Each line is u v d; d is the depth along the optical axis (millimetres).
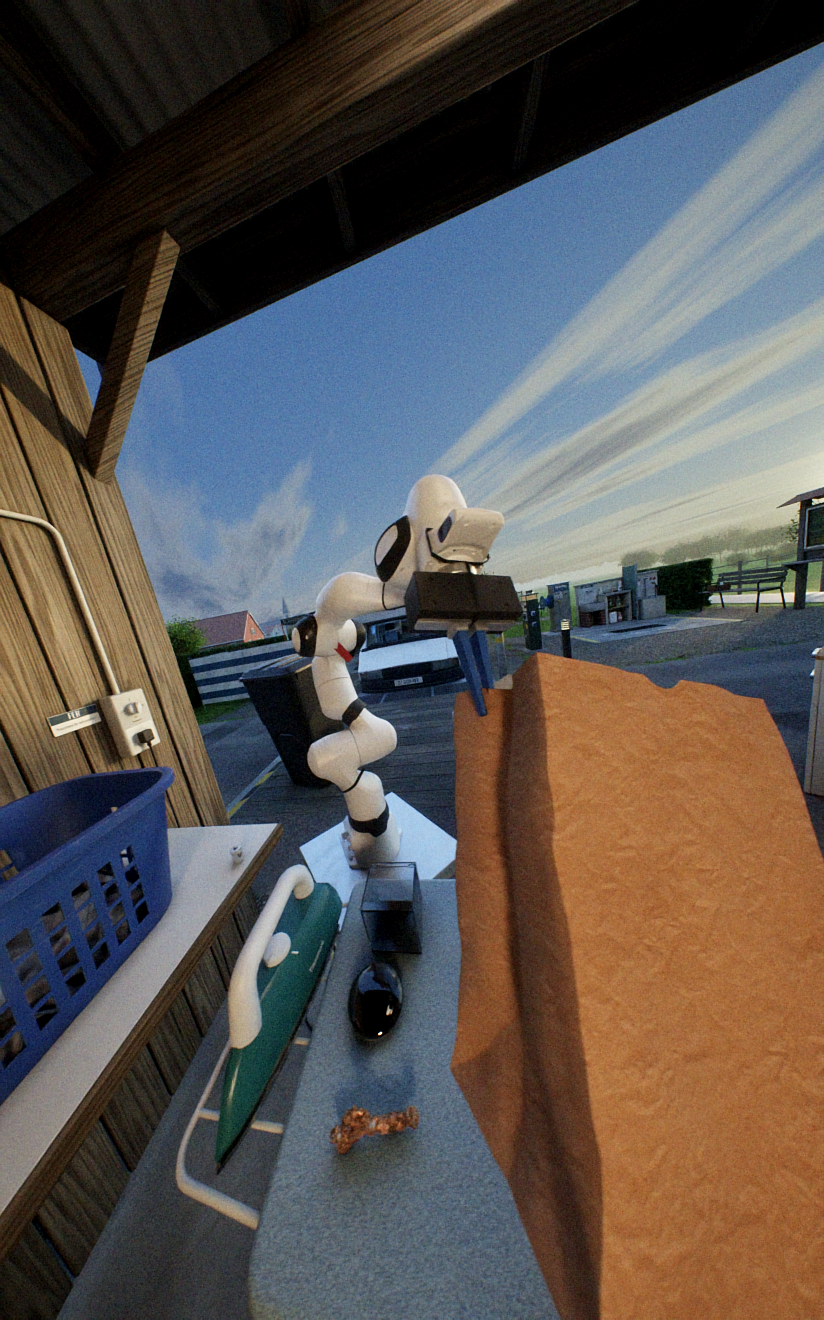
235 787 2867
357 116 650
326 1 678
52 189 861
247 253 1088
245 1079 331
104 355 1243
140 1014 420
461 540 344
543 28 591
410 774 2486
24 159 799
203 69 730
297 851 1865
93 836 439
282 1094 886
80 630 843
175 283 1134
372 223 1027
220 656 6592
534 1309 209
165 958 491
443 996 386
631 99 860
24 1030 375
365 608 657
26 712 709
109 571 945
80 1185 674
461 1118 293
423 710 3979
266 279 1119
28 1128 333
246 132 674
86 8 629
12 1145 323
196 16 662
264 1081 343
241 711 6047
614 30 797
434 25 585
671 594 7853
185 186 717
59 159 815
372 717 798
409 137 915
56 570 811
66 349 924
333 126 657
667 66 835
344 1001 401
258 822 2243
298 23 611
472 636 356
